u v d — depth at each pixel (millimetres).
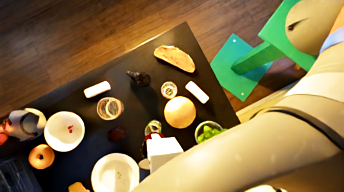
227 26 1737
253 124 171
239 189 124
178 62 793
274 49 1037
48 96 808
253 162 135
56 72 1745
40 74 1746
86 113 803
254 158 137
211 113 795
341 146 129
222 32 1735
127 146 795
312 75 200
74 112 804
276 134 149
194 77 802
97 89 779
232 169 134
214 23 1739
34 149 762
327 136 138
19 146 802
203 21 1742
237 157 140
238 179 128
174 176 146
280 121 161
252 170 131
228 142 156
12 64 1754
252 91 1711
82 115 803
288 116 164
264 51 1118
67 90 808
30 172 793
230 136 163
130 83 805
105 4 1761
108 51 1745
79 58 1746
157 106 800
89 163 795
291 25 793
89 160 795
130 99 802
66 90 808
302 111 158
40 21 1765
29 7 1771
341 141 131
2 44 1762
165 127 796
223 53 1716
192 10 1747
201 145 170
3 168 796
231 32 1734
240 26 1735
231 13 1740
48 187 794
